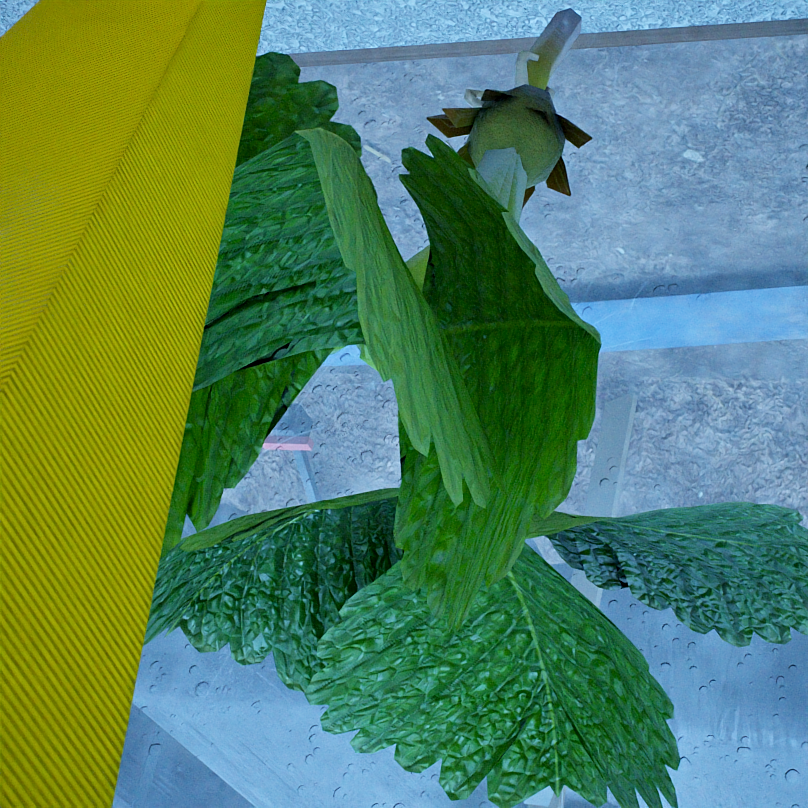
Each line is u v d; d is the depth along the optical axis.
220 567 0.155
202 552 0.151
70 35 0.082
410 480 0.115
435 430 0.093
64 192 0.061
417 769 0.160
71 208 0.059
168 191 0.066
